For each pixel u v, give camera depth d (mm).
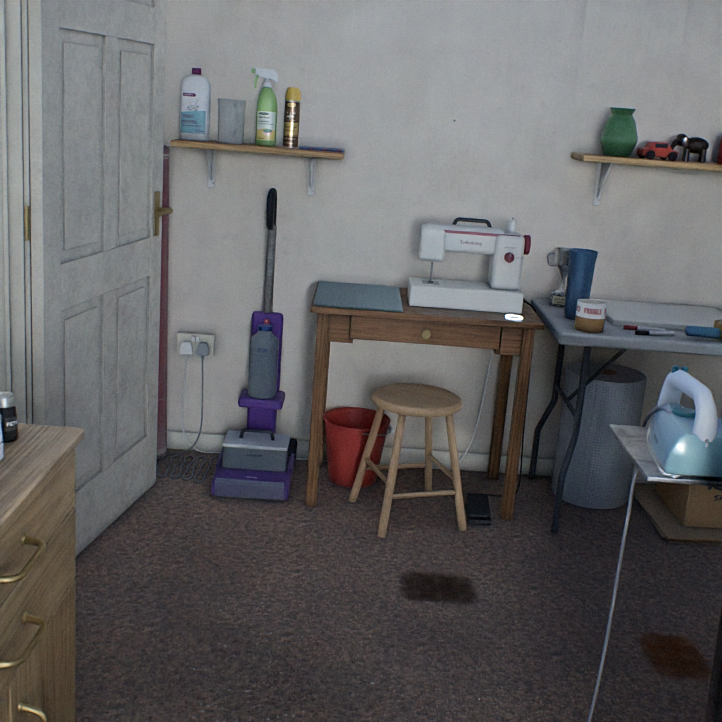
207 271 3771
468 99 3600
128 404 3244
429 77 3581
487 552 3236
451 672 2530
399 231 3726
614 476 3642
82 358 2860
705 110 3603
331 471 3717
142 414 3394
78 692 2328
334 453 3671
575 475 3666
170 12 3530
